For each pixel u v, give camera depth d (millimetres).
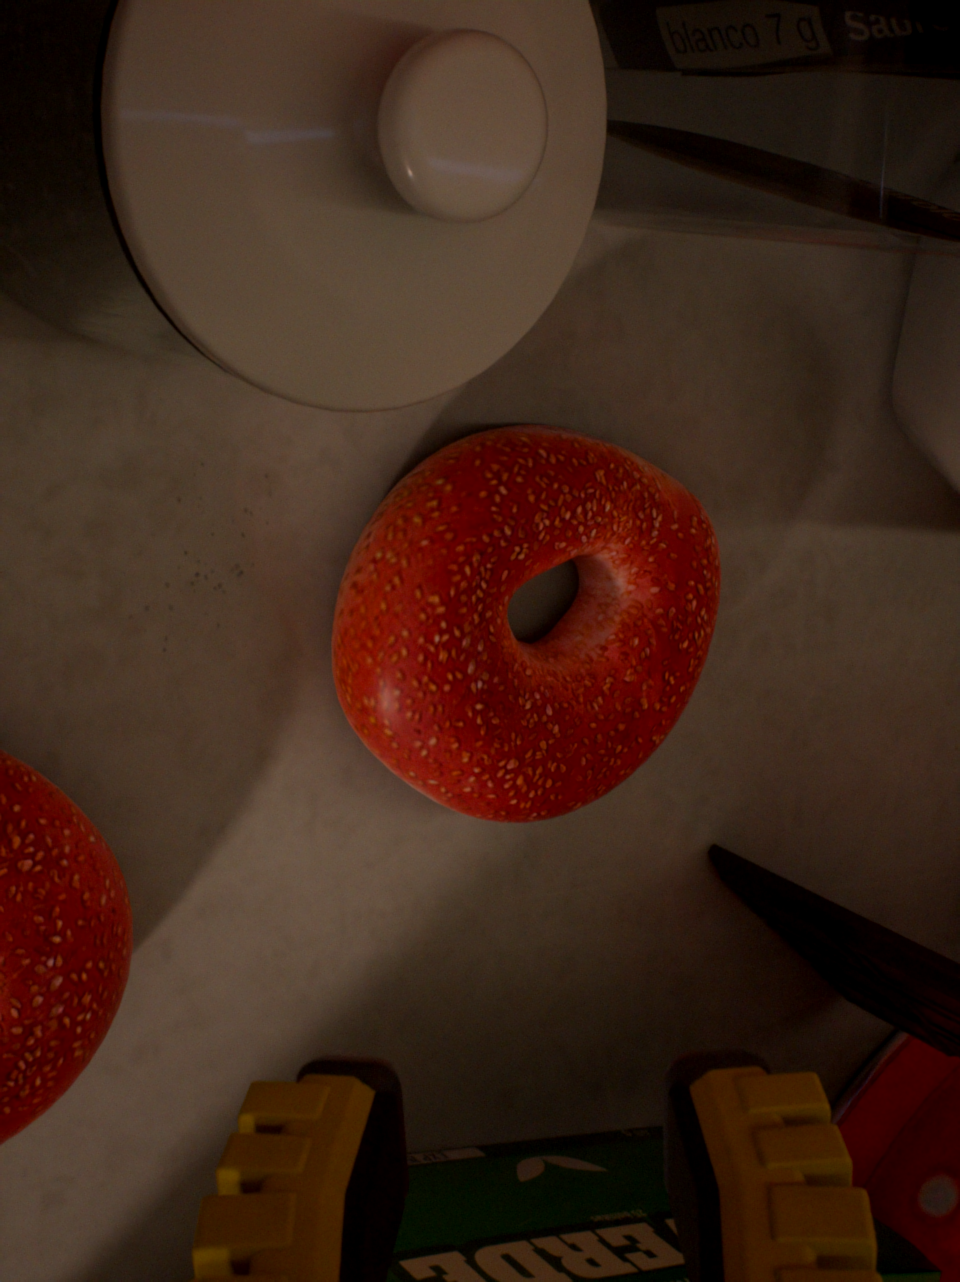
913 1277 430
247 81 260
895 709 498
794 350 450
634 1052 476
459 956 438
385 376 288
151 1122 403
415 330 285
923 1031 470
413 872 425
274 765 399
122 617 372
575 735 406
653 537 412
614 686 412
